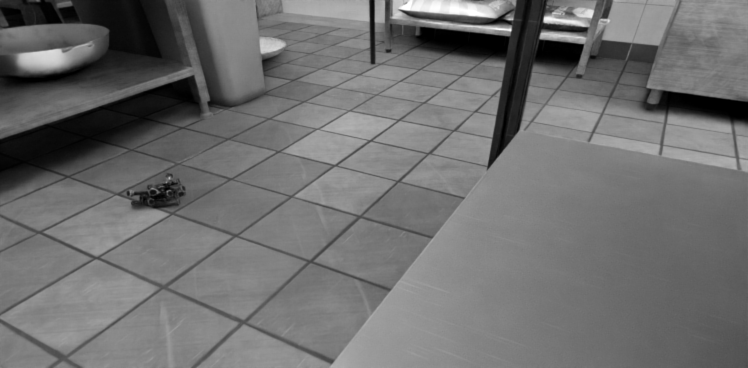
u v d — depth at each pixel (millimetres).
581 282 645
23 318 874
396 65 2258
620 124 1648
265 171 1355
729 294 625
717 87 1586
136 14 1740
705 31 1510
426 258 689
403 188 1273
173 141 1530
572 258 689
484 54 2432
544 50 2474
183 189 1227
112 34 1831
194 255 1030
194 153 1455
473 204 814
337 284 950
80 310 890
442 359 536
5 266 999
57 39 1623
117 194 1251
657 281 647
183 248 1051
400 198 1229
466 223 765
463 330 572
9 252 1040
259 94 1883
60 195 1244
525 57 936
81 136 1564
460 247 711
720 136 1560
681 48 1567
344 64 2274
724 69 1547
